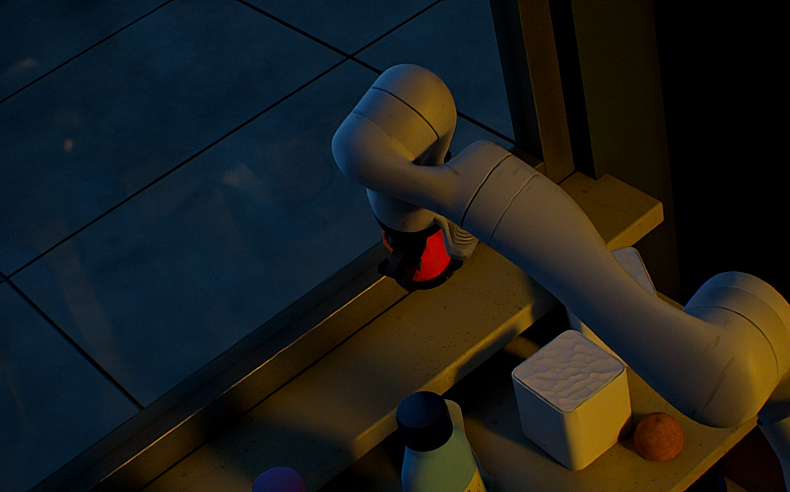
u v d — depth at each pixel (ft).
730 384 3.403
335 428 4.973
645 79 5.621
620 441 4.939
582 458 4.850
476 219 3.660
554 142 5.604
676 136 5.812
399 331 5.269
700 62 5.422
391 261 4.489
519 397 4.901
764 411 3.694
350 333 5.304
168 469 4.990
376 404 5.020
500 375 5.287
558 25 5.295
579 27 5.241
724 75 5.352
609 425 4.863
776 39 5.019
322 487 5.054
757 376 3.388
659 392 3.552
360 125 3.721
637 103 5.651
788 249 5.632
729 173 5.668
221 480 4.895
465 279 5.407
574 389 4.763
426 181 3.669
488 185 3.633
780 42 5.011
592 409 4.757
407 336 5.242
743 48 5.187
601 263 3.528
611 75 5.474
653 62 5.610
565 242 3.567
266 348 5.133
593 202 5.589
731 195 5.737
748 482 5.559
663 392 3.537
